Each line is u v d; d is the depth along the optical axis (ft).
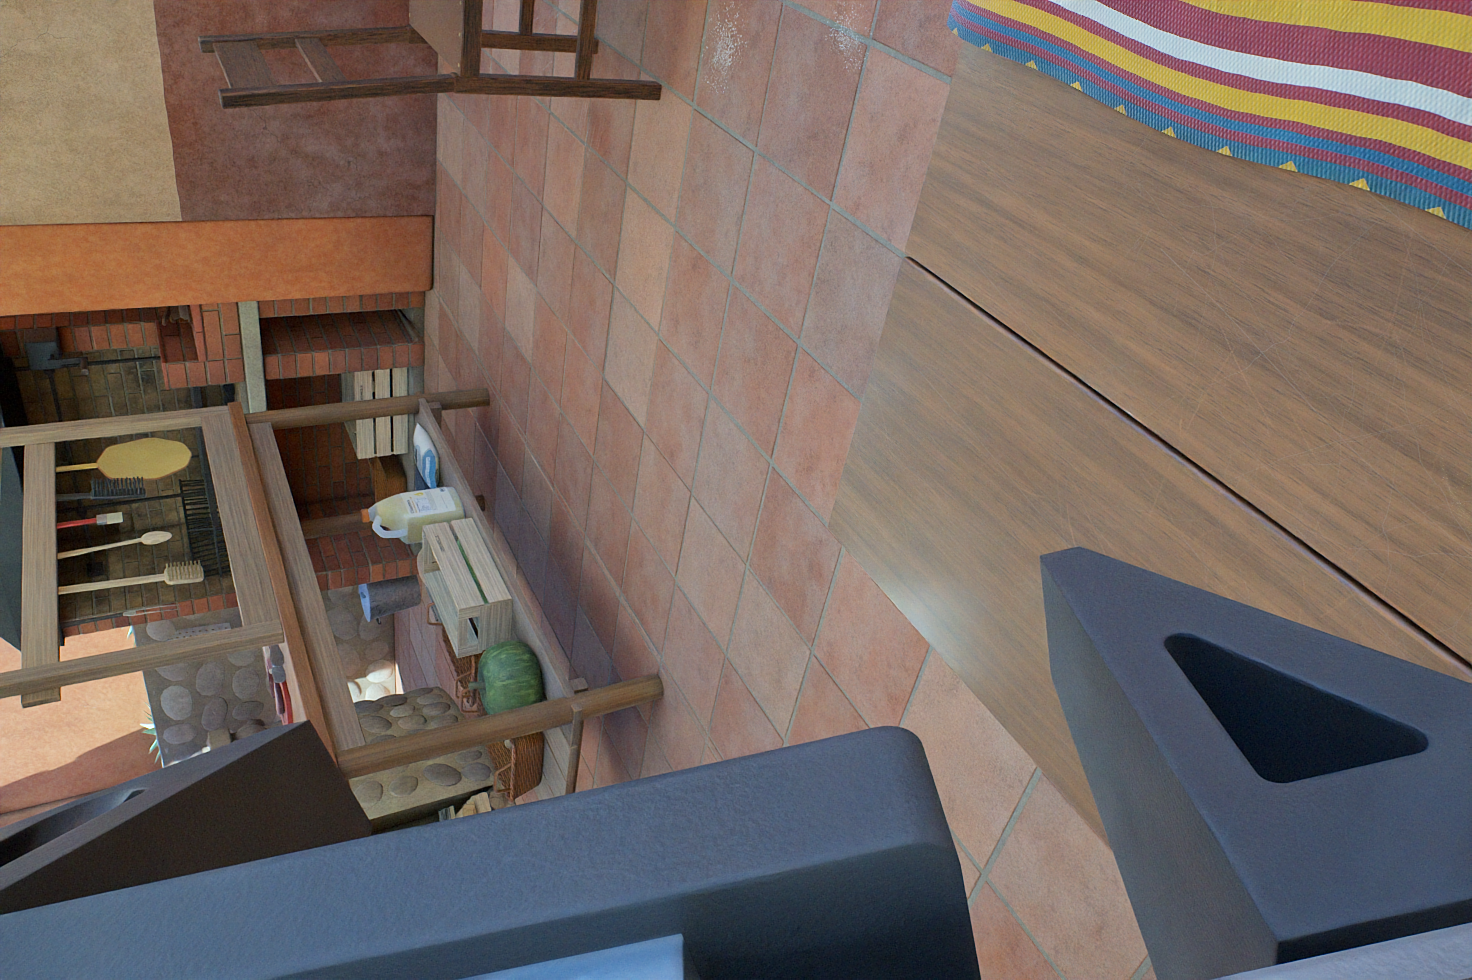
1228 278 1.141
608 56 8.295
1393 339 0.996
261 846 0.294
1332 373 1.054
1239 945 0.221
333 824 0.337
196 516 17.219
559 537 11.089
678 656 8.796
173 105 11.503
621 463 9.275
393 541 17.657
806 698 7.021
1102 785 0.315
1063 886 5.089
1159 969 0.297
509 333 11.626
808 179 6.117
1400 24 0.944
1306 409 1.084
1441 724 0.233
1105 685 0.284
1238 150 1.103
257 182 12.402
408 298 14.696
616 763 10.565
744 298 6.973
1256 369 1.128
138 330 14.352
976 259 1.483
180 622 18.726
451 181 12.796
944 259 1.542
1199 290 1.175
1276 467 1.124
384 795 14.351
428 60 12.533
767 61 6.313
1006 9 1.332
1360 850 0.210
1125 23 1.201
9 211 11.330
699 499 8.007
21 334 13.653
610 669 10.331
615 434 9.298
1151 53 1.177
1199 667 0.283
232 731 20.777
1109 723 0.289
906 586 1.741
